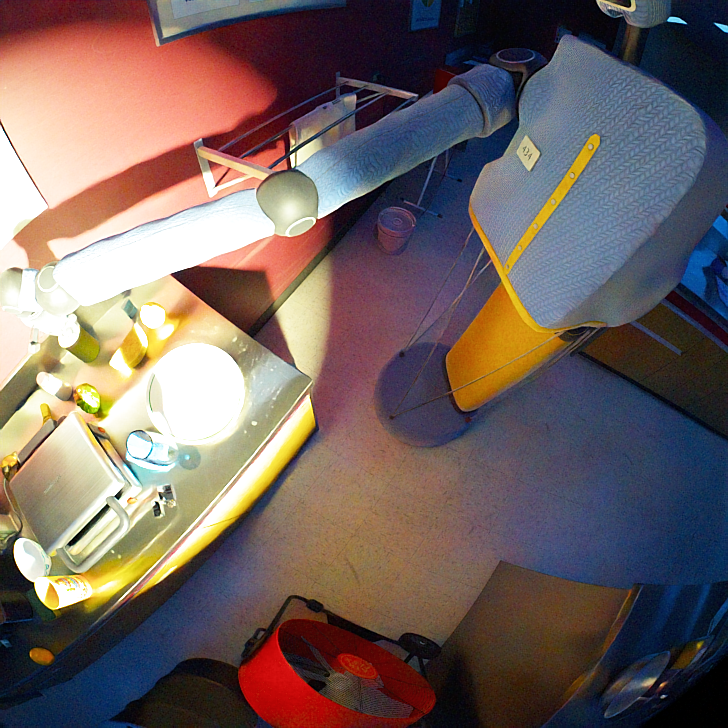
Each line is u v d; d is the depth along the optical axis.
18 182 0.447
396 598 0.807
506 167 0.513
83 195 0.620
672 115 0.181
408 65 1.875
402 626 0.694
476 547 0.928
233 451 0.571
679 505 0.618
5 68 0.313
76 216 0.625
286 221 0.506
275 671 0.323
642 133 0.230
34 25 0.314
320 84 1.219
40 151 0.473
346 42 1.205
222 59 0.772
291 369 0.698
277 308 1.851
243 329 1.618
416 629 0.671
